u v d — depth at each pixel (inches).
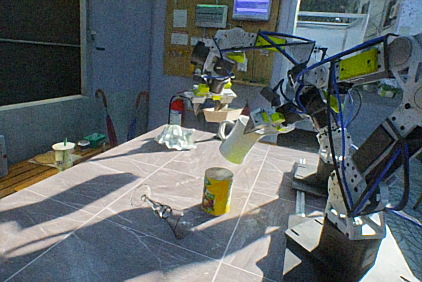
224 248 21.99
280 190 32.65
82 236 21.86
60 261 19.19
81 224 23.29
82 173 32.39
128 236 22.37
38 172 60.66
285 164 40.94
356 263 18.35
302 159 43.65
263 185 33.57
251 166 39.09
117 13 90.62
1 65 91.44
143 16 104.85
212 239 22.94
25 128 66.46
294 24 91.14
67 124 78.72
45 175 51.88
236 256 21.21
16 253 19.56
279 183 34.48
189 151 42.79
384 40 15.63
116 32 91.84
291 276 18.40
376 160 16.66
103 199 27.38
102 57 87.61
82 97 82.49
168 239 22.46
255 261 20.86
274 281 19.12
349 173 18.51
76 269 18.63
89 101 85.54
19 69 97.44
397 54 15.10
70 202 26.33
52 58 109.44
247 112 99.45
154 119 120.29
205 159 40.17
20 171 60.34
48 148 73.86
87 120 86.14
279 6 91.09
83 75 83.07
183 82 111.30
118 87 98.07
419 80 13.92
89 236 21.94
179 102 108.09
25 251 19.81
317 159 44.23
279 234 24.36
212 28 101.56
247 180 34.56
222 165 38.55
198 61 32.08
